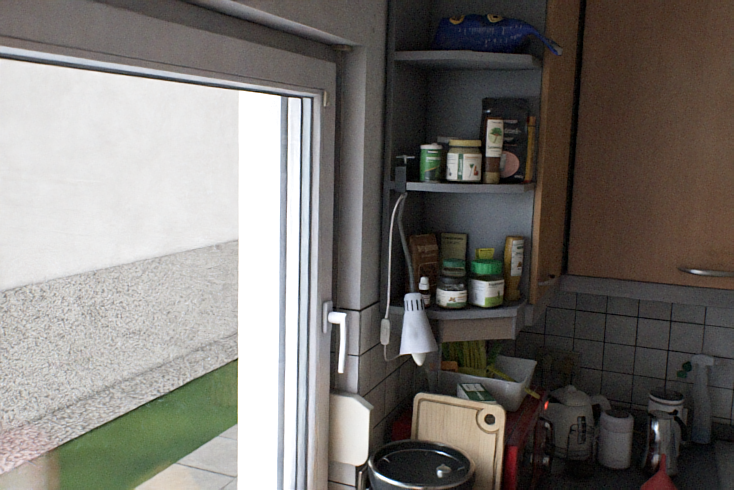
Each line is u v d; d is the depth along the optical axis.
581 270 2.187
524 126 1.645
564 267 2.219
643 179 2.088
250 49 1.181
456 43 1.622
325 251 1.504
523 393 1.880
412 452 1.619
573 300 2.521
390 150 1.609
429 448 1.628
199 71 1.063
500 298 1.661
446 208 1.834
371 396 1.666
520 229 1.767
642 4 2.035
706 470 2.133
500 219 1.783
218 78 1.111
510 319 1.661
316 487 1.563
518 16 1.708
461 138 1.666
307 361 1.511
